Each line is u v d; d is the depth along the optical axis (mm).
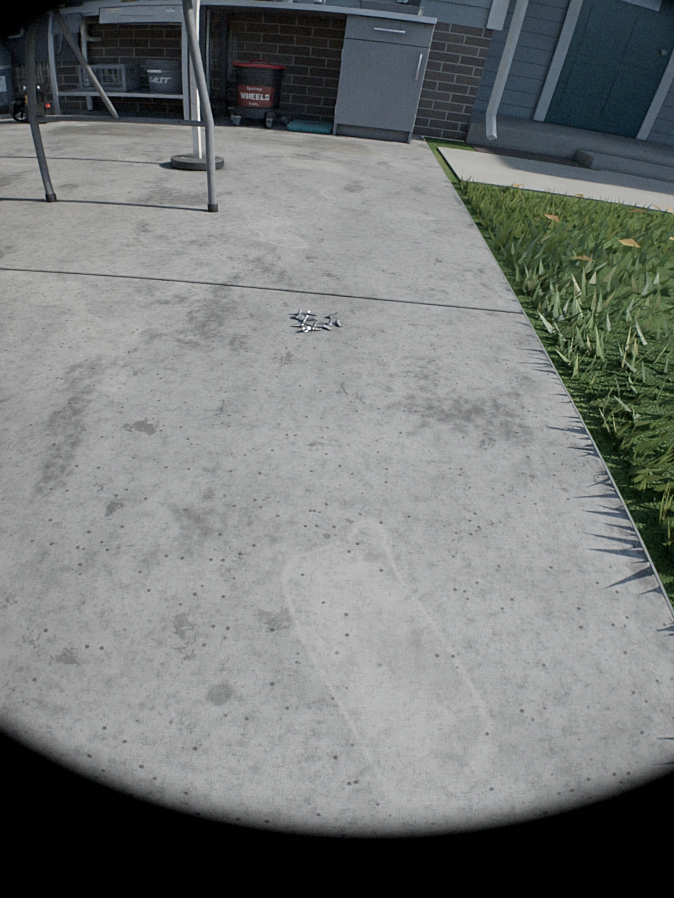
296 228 1382
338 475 625
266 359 822
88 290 951
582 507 626
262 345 856
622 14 3504
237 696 392
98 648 408
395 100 2740
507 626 477
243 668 414
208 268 1094
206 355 811
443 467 659
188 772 329
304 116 3272
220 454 631
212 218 1380
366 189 1847
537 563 547
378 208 1645
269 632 446
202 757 343
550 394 834
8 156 1863
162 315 902
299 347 865
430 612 483
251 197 1595
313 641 444
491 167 2563
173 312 915
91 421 651
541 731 389
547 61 3914
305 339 889
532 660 448
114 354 784
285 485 601
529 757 368
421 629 466
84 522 519
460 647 454
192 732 360
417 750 369
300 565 512
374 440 687
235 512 559
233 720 374
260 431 675
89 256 1085
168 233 1249
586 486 659
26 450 592
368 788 337
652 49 3726
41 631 411
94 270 1028
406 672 428
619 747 376
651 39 3654
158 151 2091
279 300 1004
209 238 1247
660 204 2394
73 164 1792
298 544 533
